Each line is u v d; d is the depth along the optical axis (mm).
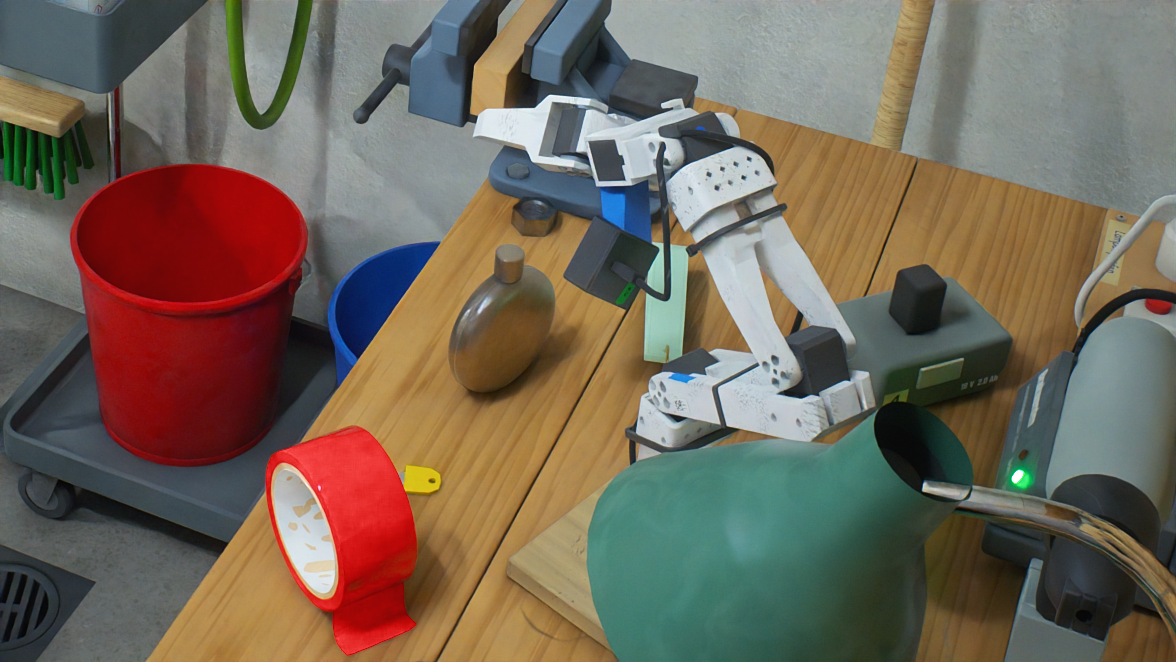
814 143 1713
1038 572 1178
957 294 1466
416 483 1345
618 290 1203
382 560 1212
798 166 1683
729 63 2237
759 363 1133
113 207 2471
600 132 1212
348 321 2349
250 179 2486
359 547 1202
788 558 815
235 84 2171
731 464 857
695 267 1561
